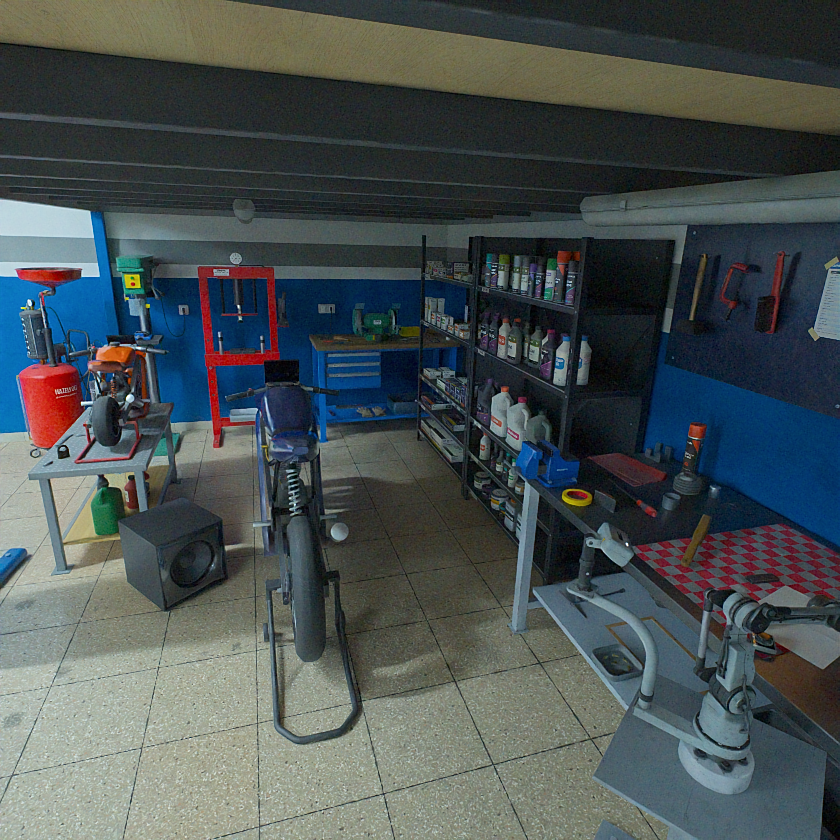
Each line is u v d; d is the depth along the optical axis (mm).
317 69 853
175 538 2602
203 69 848
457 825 1743
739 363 2152
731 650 1109
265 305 4993
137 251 4569
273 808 1778
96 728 2043
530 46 724
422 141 972
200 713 2120
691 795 1145
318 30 690
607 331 2946
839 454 1820
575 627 2298
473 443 3942
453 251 5153
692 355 2382
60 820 1722
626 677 2021
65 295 4516
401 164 1540
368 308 5274
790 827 1088
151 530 2662
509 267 3302
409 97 944
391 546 3305
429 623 2654
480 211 3460
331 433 5160
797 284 1902
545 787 1873
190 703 2164
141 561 2672
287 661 2391
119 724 2062
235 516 3599
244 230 4754
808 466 1926
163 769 1895
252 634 2546
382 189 2114
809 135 1200
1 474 4102
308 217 4806
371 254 5127
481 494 3744
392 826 1735
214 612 2685
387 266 5204
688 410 2450
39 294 4051
